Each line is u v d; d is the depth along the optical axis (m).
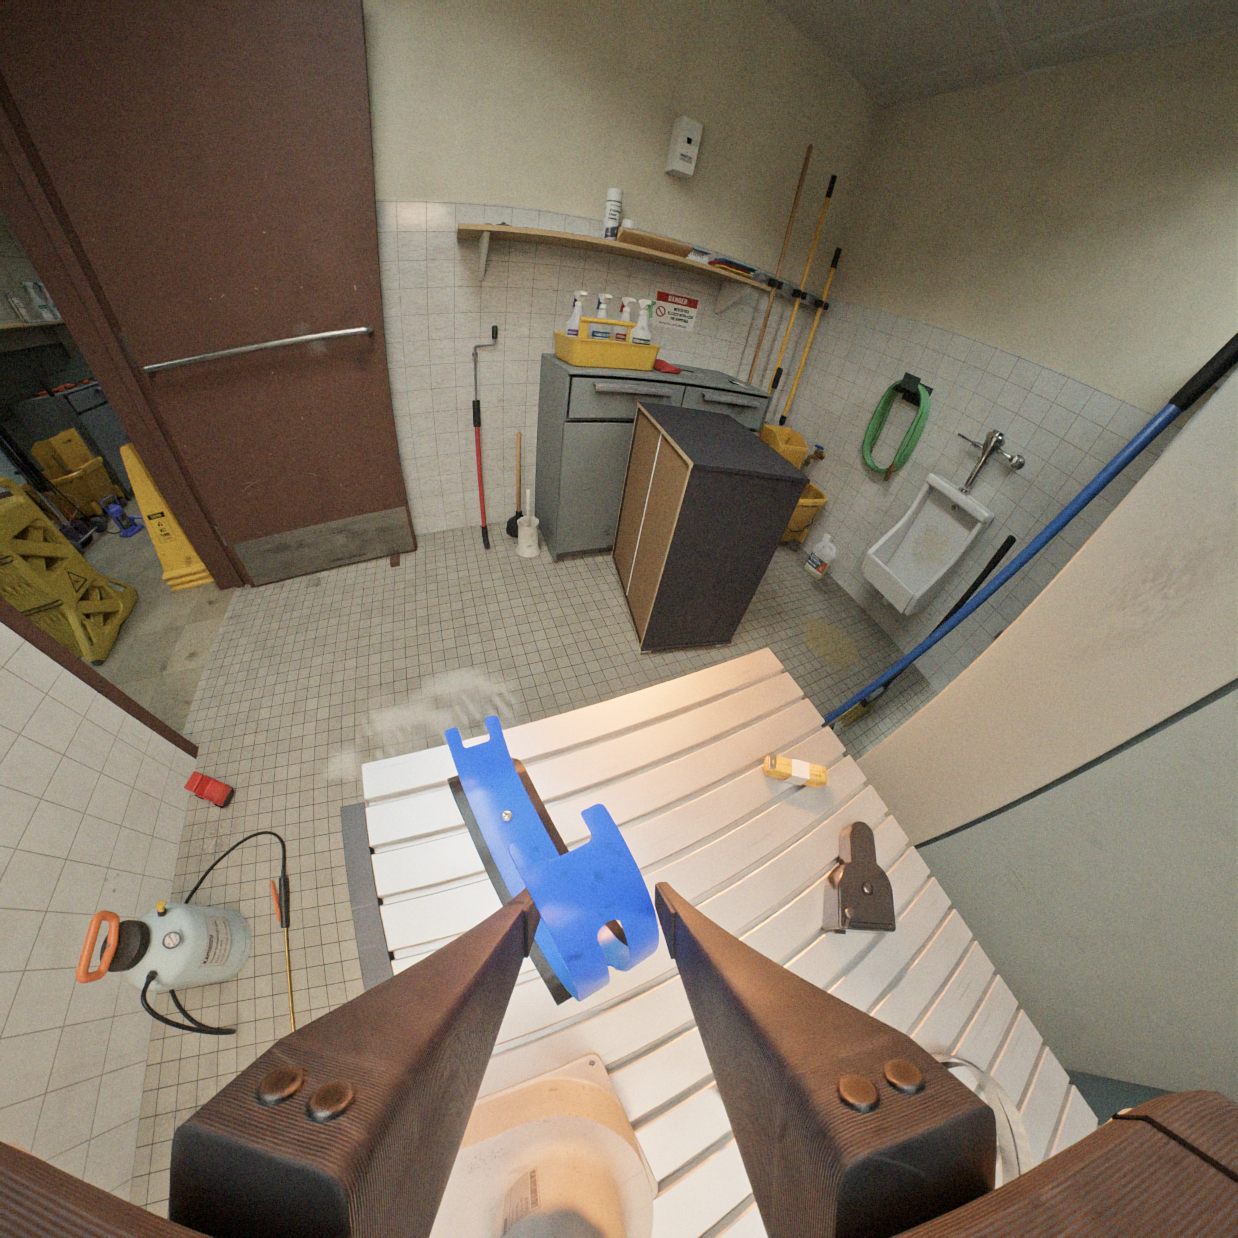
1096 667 0.231
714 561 1.198
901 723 1.420
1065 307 0.705
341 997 0.533
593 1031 0.219
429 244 0.935
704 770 0.426
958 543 1.357
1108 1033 0.206
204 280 0.586
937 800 0.419
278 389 0.931
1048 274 0.706
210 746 0.844
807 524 2.081
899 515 1.650
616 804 0.383
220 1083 0.325
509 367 1.430
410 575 1.598
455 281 1.076
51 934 0.256
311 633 1.268
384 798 0.341
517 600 1.595
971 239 0.872
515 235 0.932
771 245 1.345
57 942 0.259
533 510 2.033
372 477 1.362
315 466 1.196
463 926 0.267
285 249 0.656
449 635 1.402
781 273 1.475
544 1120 0.131
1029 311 0.814
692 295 1.454
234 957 0.476
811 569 2.099
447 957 0.051
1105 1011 0.212
